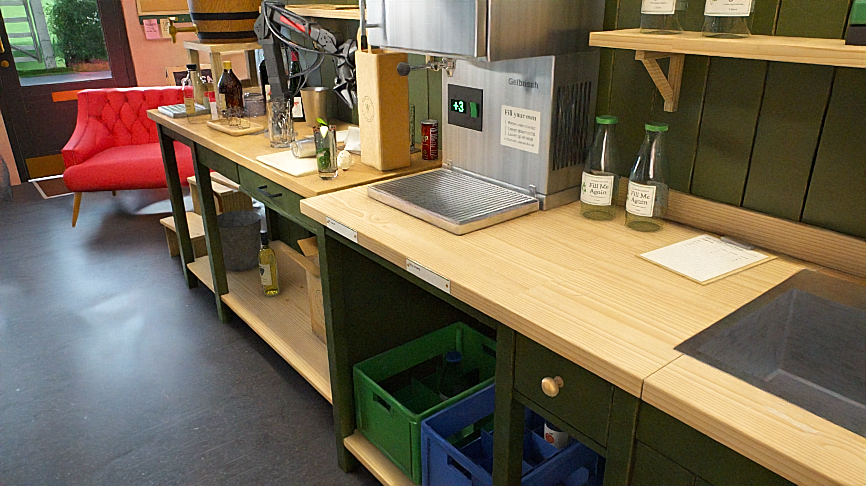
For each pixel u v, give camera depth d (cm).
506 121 156.6
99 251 365.6
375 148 188.5
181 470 199.9
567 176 155.9
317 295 236.4
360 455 185.9
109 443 212.2
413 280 137.5
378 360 191.8
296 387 240.3
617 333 100.9
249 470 199.6
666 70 141.1
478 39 125.2
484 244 135.7
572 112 149.7
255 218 312.6
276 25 219.2
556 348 102.0
